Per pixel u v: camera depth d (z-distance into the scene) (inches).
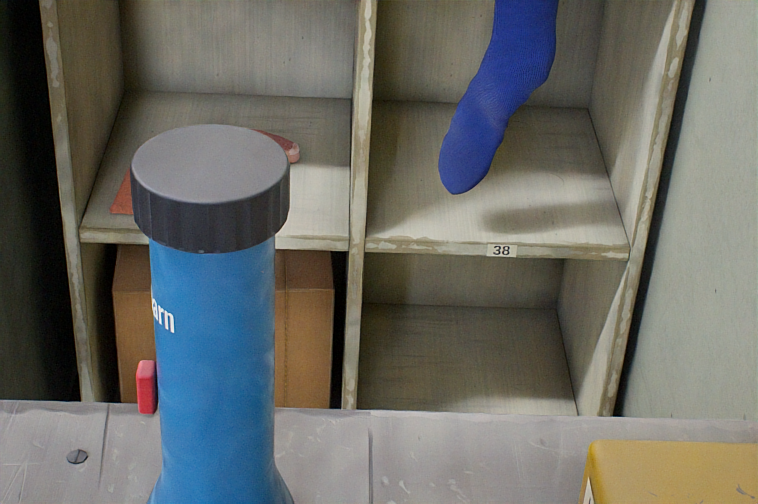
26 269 60.32
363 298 79.58
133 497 22.13
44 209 63.63
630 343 65.89
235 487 19.01
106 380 68.65
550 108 72.10
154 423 23.70
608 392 65.79
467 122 56.70
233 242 16.36
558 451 23.66
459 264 78.29
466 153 57.42
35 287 62.29
